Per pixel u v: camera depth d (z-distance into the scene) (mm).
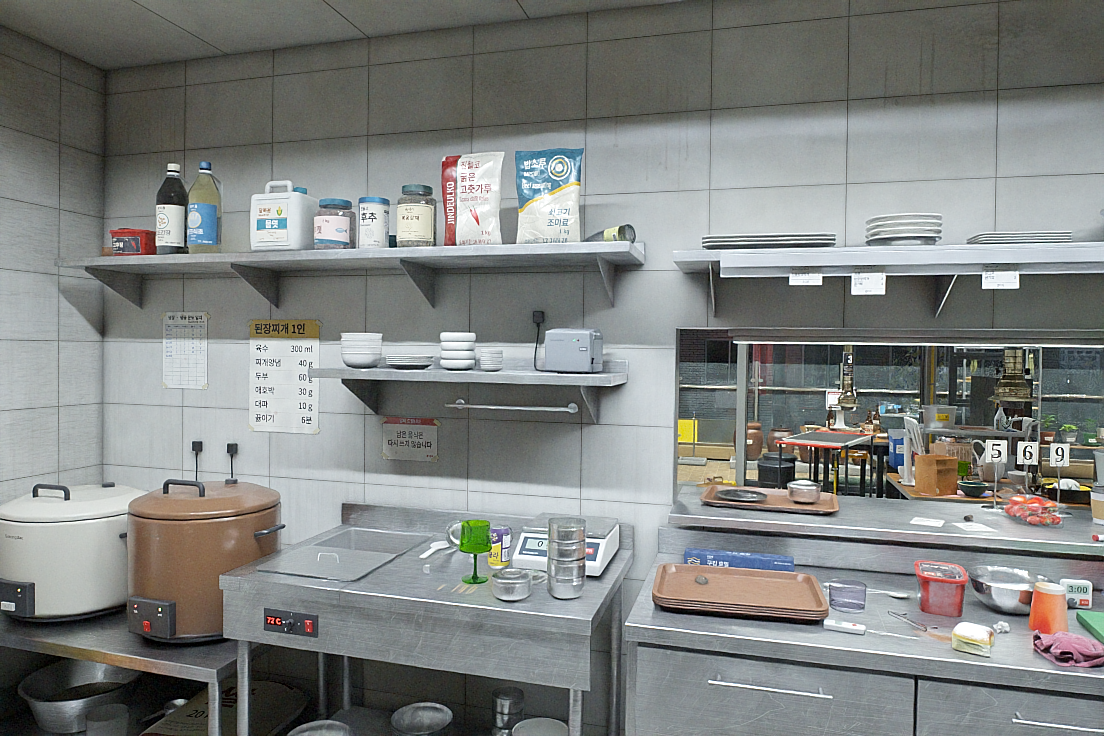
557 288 2411
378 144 2584
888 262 1834
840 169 2167
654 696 1693
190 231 2466
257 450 2740
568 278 2400
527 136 2432
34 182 2637
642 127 2326
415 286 2552
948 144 2086
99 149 2900
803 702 1602
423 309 2544
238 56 2740
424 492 2553
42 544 2284
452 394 2519
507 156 2452
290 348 2691
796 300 2206
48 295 2700
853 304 2162
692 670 1668
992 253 1769
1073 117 1998
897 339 2169
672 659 1680
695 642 1660
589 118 2373
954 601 1760
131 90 2880
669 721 1684
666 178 2308
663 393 2320
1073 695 1468
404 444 2569
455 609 1821
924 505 2363
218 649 2162
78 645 2168
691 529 2293
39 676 2580
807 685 1600
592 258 2202
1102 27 1976
